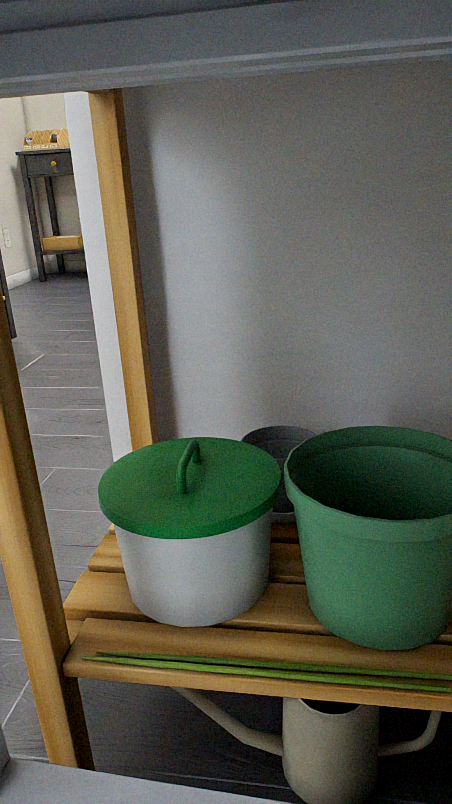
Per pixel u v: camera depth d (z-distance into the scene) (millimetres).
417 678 553
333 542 546
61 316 3120
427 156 754
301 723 656
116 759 756
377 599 553
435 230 785
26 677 887
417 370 858
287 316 859
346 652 587
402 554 523
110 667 586
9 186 3953
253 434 845
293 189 794
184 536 567
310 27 222
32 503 536
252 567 631
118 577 715
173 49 234
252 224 820
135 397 873
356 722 648
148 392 875
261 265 838
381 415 892
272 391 906
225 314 873
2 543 540
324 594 592
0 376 482
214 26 228
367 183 777
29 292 3811
